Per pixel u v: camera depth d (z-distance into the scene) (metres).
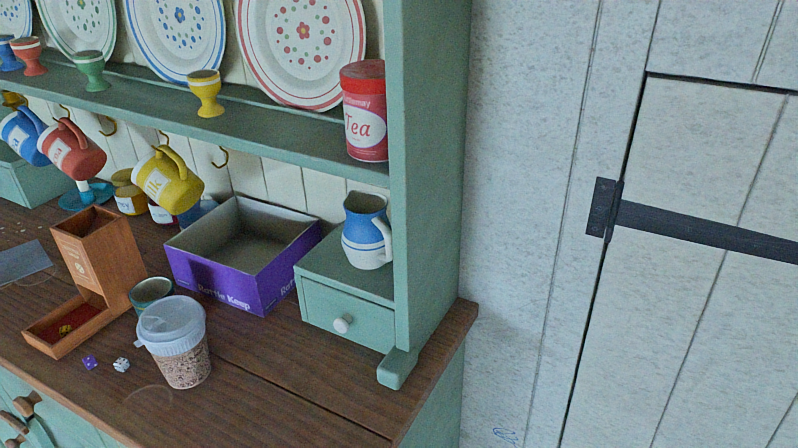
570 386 0.946
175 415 0.769
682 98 0.628
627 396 0.894
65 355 0.871
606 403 0.925
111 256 0.900
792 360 0.722
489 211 0.843
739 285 0.706
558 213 0.784
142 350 0.876
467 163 0.818
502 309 0.933
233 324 0.920
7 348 0.887
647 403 0.880
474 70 0.737
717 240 0.688
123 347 0.882
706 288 0.731
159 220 1.158
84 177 1.052
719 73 0.596
